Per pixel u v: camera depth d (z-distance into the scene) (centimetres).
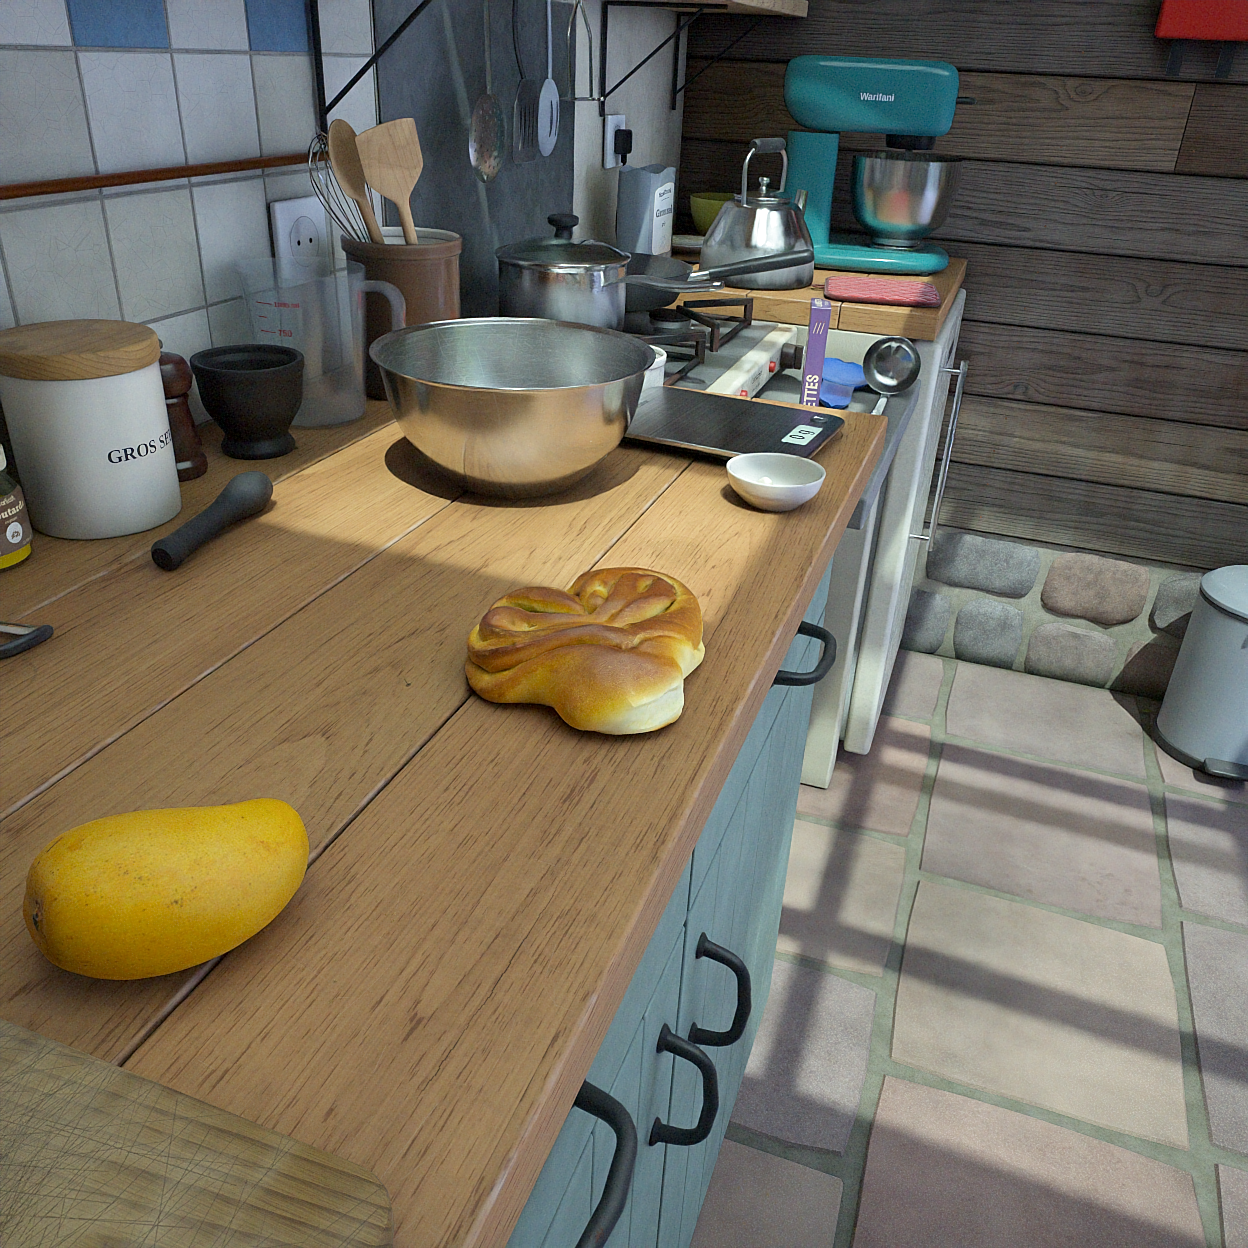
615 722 58.9
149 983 43.3
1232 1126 144.3
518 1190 38.4
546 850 51.5
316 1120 38.2
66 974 43.6
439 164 136.0
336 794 54.7
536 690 61.2
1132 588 234.2
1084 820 202.0
